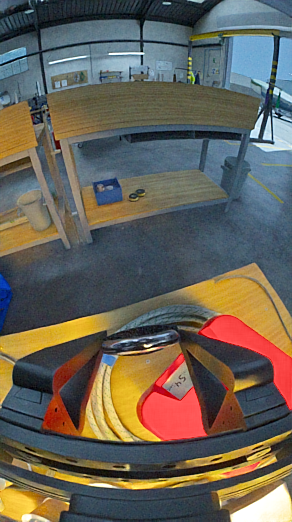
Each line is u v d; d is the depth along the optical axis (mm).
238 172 1437
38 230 1366
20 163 948
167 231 1626
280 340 347
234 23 2399
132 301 1236
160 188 1691
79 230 1652
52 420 51
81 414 78
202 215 1762
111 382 316
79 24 3414
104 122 871
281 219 1769
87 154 2781
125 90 756
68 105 732
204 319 371
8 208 1949
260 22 1679
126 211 1484
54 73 5092
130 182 1765
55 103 698
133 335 121
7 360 312
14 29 2334
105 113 832
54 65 4777
